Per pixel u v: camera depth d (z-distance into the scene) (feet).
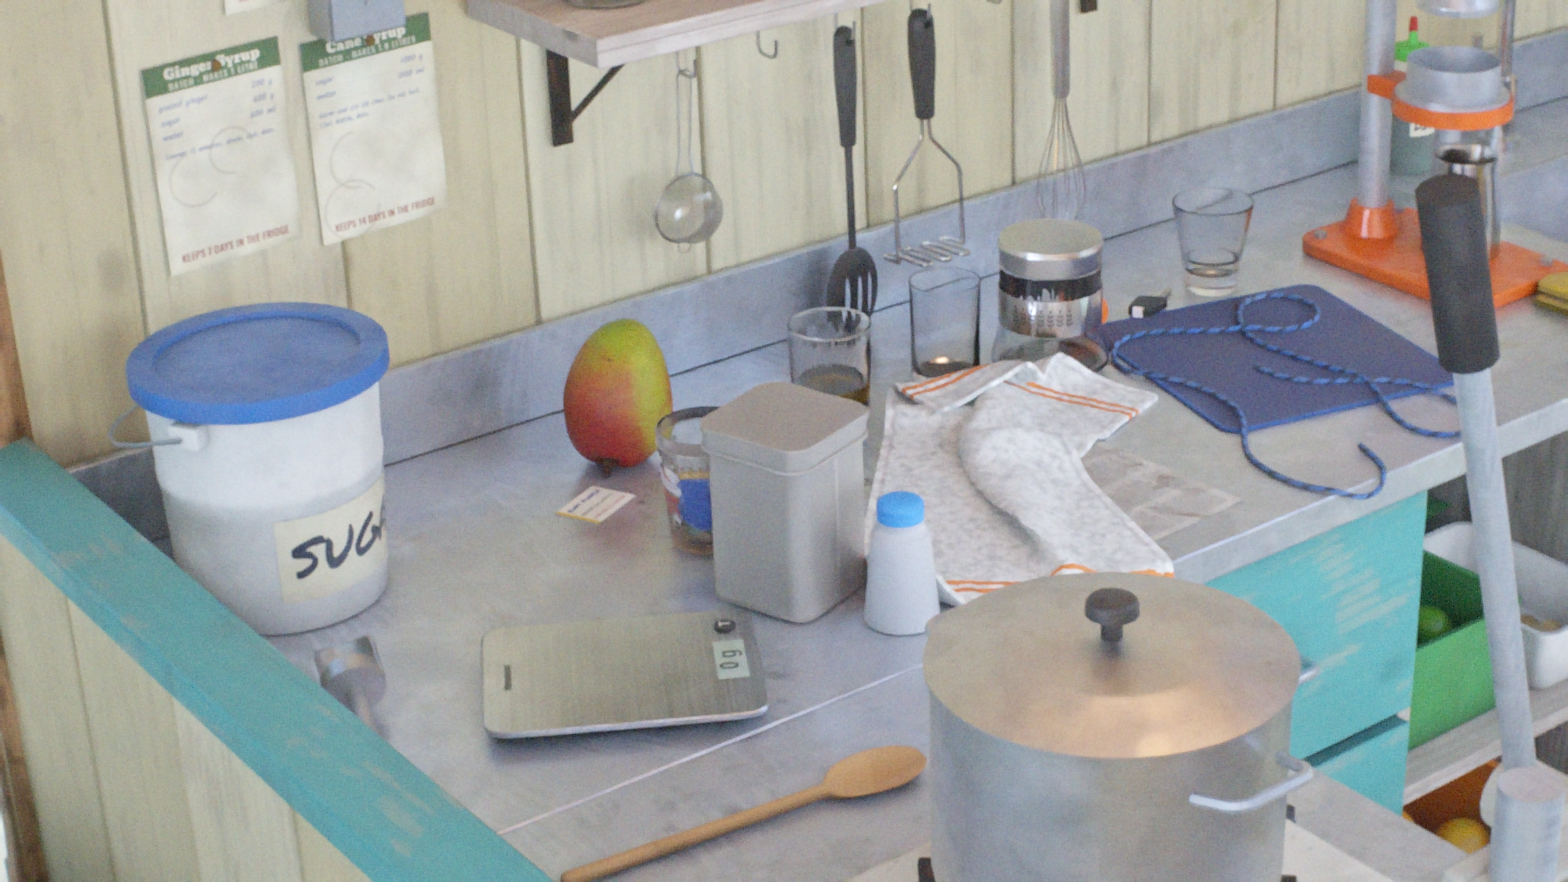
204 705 6.296
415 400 8.381
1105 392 8.682
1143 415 8.548
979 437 8.195
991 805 5.282
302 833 6.192
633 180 8.705
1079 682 5.278
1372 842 6.335
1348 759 8.581
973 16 9.323
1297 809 6.478
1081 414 8.526
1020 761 5.191
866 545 7.772
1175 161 10.030
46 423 7.738
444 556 7.833
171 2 7.540
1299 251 9.782
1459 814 10.431
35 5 7.304
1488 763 10.228
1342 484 8.057
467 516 8.062
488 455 8.443
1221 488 8.062
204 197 7.788
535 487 8.226
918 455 8.306
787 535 7.293
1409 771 9.104
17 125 7.388
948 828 5.441
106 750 7.271
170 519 7.428
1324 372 8.773
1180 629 5.449
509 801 6.635
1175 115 10.068
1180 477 8.132
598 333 8.229
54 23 7.355
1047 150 9.736
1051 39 9.314
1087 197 9.819
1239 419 8.444
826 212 9.216
